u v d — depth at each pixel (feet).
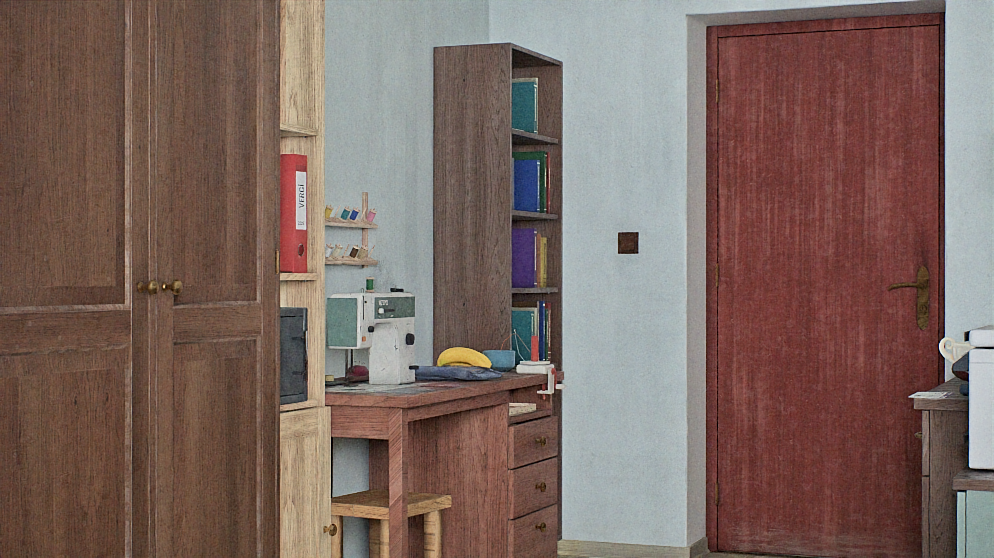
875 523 19.621
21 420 9.193
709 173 20.397
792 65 19.989
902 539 19.499
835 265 19.795
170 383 10.581
